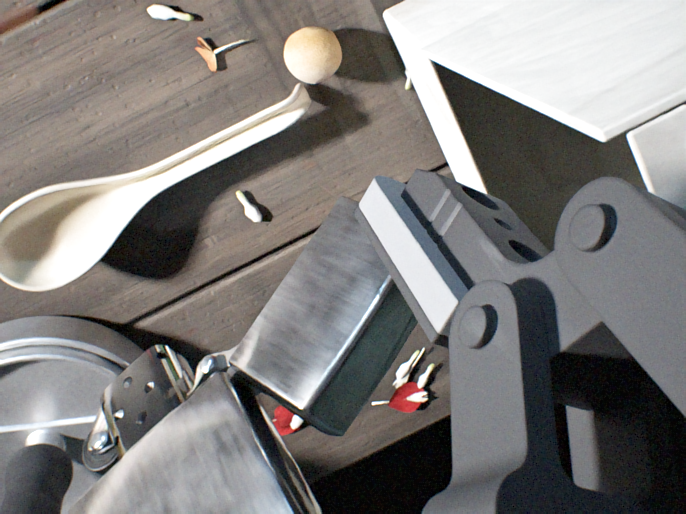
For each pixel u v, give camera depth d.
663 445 0.103
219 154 0.433
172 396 0.157
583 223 0.092
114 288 0.473
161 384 0.160
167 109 0.441
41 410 0.464
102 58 0.426
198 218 0.467
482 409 0.098
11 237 0.426
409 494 1.507
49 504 0.416
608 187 0.093
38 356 0.441
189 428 0.149
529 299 0.101
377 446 0.547
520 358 0.096
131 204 0.439
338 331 0.144
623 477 0.103
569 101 0.192
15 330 0.453
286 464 0.141
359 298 0.146
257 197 0.468
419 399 0.534
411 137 0.471
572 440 0.112
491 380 0.098
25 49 0.417
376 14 0.442
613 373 0.103
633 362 0.102
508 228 0.126
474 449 0.097
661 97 0.166
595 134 0.168
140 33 0.424
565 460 1.543
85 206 0.439
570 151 0.487
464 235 0.120
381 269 0.147
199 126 0.448
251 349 0.152
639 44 0.208
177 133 0.447
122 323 0.483
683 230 0.083
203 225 0.469
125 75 0.431
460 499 0.090
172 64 0.433
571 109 0.186
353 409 0.146
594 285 0.090
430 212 0.129
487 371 0.099
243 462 0.139
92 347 0.453
